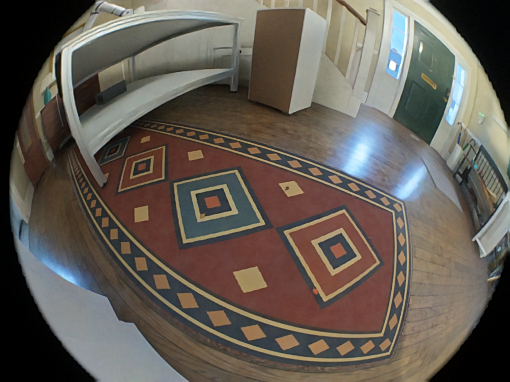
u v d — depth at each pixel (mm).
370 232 475
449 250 385
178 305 293
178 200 498
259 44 728
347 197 570
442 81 623
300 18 460
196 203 499
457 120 782
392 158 846
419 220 525
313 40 622
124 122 491
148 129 798
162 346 197
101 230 365
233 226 462
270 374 188
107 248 333
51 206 301
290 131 843
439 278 300
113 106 617
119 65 1201
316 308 321
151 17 216
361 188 610
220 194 530
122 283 285
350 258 415
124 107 547
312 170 645
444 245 414
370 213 529
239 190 548
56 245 206
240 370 193
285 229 470
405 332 197
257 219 484
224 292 339
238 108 1002
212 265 382
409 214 546
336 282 368
